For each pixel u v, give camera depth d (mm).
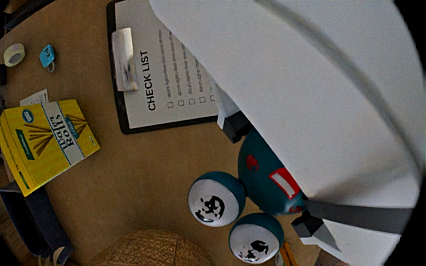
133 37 287
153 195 333
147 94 301
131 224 346
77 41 293
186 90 298
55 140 222
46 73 303
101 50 295
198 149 317
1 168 1068
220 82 69
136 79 296
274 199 82
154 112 305
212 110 302
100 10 283
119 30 275
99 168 329
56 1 278
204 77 294
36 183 160
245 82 55
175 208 335
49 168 190
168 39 287
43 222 303
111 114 312
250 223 82
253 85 52
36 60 299
